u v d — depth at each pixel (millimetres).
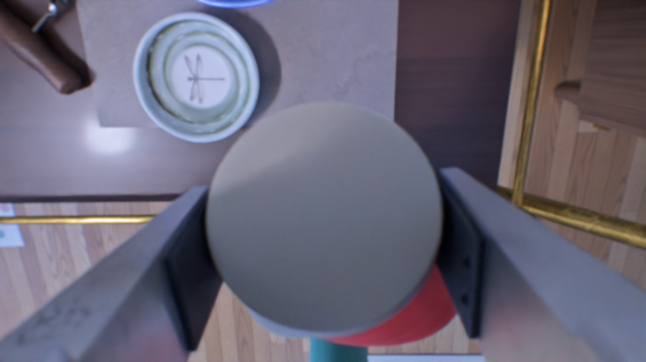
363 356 868
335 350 853
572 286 53
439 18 311
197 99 327
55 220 334
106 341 55
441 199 92
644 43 753
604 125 872
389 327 109
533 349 55
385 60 321
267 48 321
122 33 320
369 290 80
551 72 1081
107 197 368
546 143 1144
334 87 329
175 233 80
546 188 1187
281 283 83
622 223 288
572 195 1192
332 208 86
